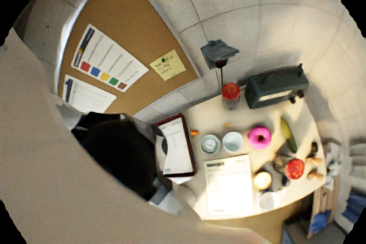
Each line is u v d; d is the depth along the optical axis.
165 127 0.535
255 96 0.256
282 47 0.208
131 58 0.199
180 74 0.311
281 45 0.200
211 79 0.391
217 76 0.378
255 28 0.161
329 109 0.233
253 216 0.640
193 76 0.334
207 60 0.241
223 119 0.413
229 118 0.401
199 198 0.374
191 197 0.368
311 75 0.332
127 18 0.103
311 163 0.170
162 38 0.175
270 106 0.319
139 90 0.331
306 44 0.142
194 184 0.404
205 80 0.391
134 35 0.146
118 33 0.126
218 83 0.428
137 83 0.295
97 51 0.138
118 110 0.406
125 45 0.160
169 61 0.247
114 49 0.156
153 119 0.653
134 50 0.182
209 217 0.323
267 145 0.275
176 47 0.208
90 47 0.119
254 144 0.301
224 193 0.327
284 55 0.247
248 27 0.162
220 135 0.405
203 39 0.207
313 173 0.145
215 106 0.444
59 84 0.138
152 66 0.248
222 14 0.135
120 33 0.128
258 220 0.588
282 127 0.272
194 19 0.149
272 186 0.244
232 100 0.303
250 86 0.271
